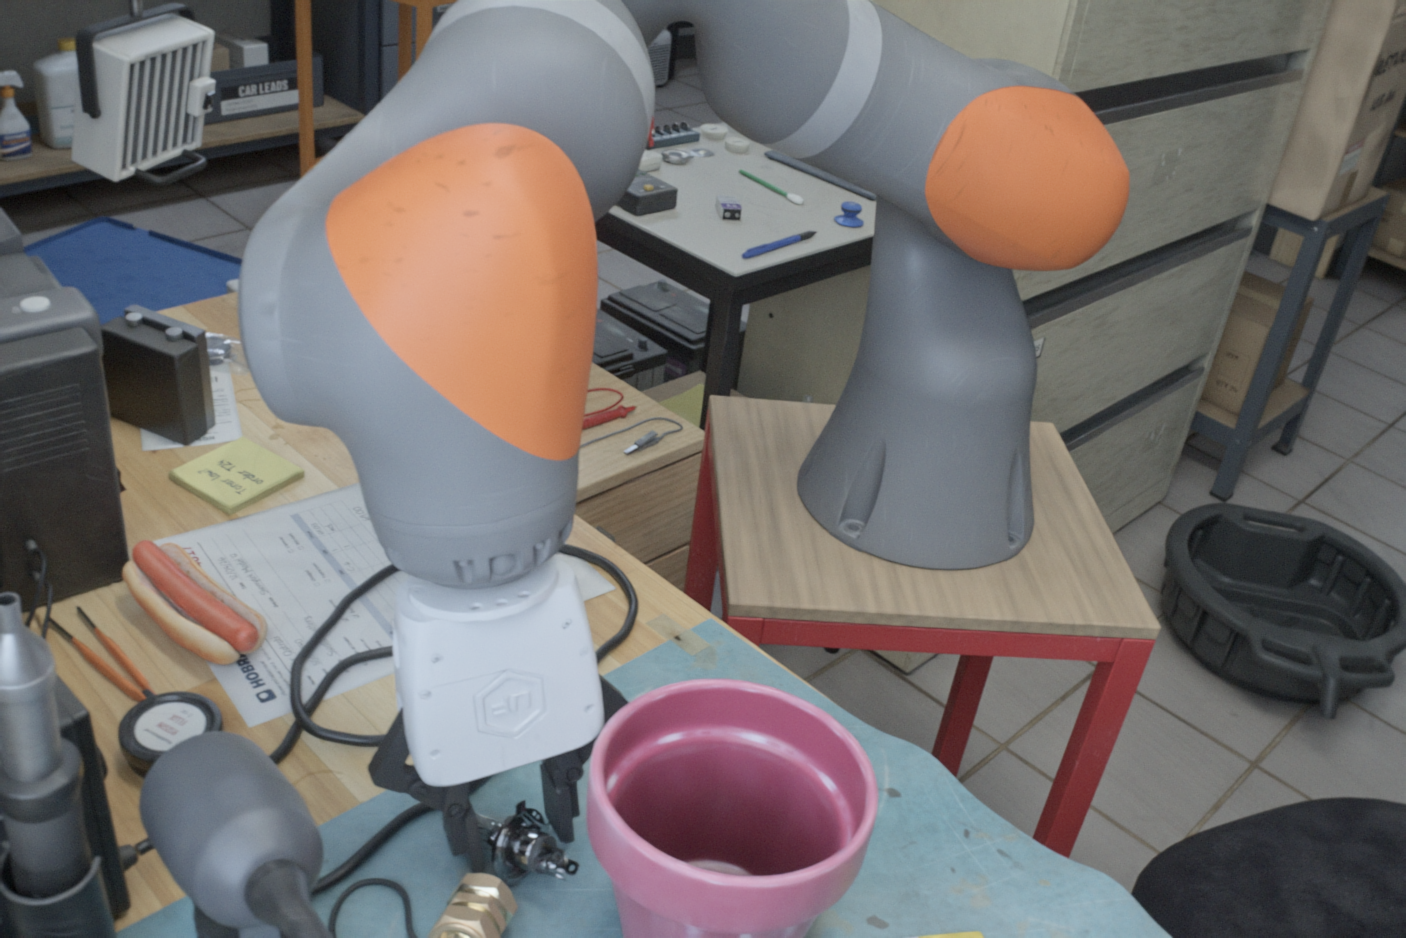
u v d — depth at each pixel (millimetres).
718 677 874
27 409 776
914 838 770
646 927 621
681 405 2056
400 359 524
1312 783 2031
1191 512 2400
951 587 1184
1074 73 1631
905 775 807
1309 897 1169
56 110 3163
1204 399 2789
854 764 651
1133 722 2111
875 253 1183
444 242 512
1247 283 2827
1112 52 1679
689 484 1596
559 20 665
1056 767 2000
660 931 614
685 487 1592
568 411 576
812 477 1263
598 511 1489
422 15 2880
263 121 3563
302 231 548
